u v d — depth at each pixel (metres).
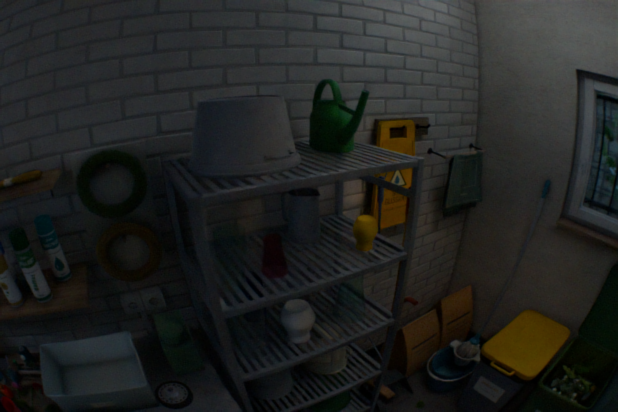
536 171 1.534
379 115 1.432
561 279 1.462
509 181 1.703
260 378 1.183
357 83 1.320
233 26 0.998
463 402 1.506
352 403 1.569
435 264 2.053
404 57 1.393
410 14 1.322
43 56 0.704
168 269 1.189
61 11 0.666
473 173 1.749
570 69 1.169
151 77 0.936
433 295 2.200
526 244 1.558
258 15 1.024
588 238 1.294
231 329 1.196
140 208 1.026
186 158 1.046
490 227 1.879
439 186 1.798
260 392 1.217
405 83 1.445
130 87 0.913
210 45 0.990
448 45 1.502
